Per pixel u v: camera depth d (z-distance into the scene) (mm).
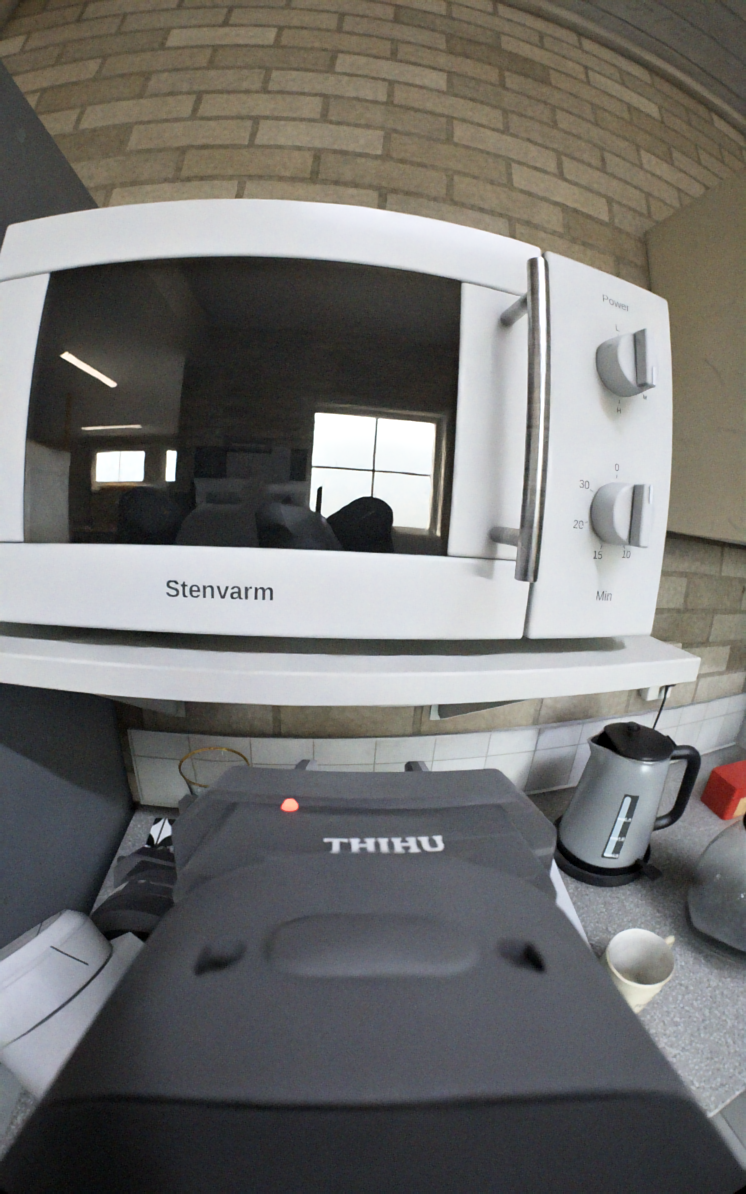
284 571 226
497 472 235
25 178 212
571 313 223
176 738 622
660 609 737
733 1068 182
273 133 463
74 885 389
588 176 549
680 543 718
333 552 230
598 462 244
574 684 254
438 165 515
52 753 399
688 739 819
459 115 494
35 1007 70
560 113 510
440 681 237
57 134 386
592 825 522
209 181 469
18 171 199
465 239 204
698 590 749
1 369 175
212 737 630
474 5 419
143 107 406
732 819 590
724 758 809
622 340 209
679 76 478
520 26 443
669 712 785
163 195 462
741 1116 371
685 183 573
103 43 341
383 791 119
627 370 213
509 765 730
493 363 222
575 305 222
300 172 489
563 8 410
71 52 332
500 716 715
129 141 422
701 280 488
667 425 247
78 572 207
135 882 188
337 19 405
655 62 465
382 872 52
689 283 515
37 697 380
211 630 226
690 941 363
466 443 229
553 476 240
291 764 660
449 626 247
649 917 422
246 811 106
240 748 641
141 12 332
